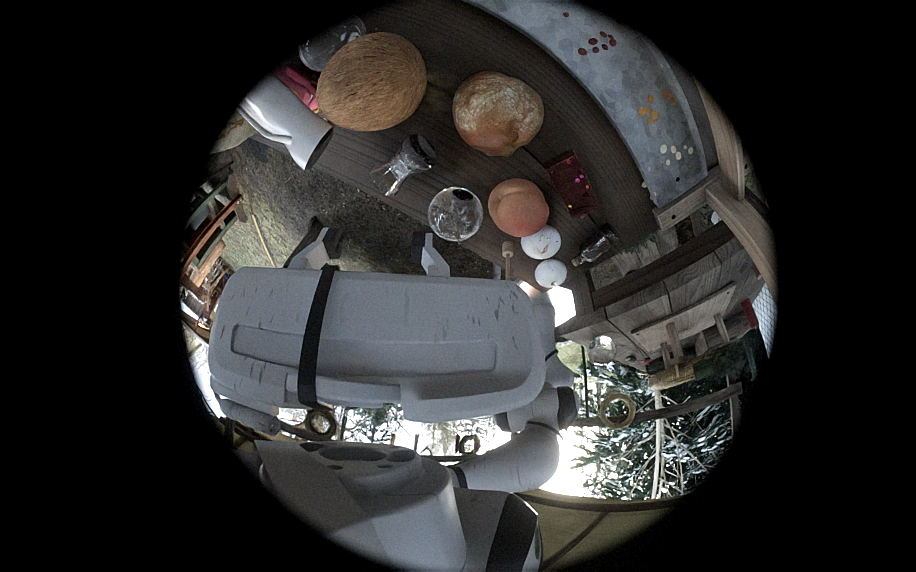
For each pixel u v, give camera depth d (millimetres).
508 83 113
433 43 98
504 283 114
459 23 77
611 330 395
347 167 232
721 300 222
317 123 108
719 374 163
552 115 163
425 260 128
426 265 130
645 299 292
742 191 74
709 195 137
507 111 128
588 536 385
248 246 1544
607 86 111
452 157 225
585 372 1789
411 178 254
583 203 230
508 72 127
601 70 97
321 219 1195
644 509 387
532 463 202
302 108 92
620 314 330
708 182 132
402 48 71
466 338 87
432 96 156
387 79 84
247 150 536
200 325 1600
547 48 88
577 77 108
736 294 207
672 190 186
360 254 1530
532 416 359
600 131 163
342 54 52
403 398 63
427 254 122
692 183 154
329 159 215
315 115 107
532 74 125
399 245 1401
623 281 383
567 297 776
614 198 236
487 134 152
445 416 56
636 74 83
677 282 240
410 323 83
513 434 1717
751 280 156
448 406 58
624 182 210
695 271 210
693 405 580
